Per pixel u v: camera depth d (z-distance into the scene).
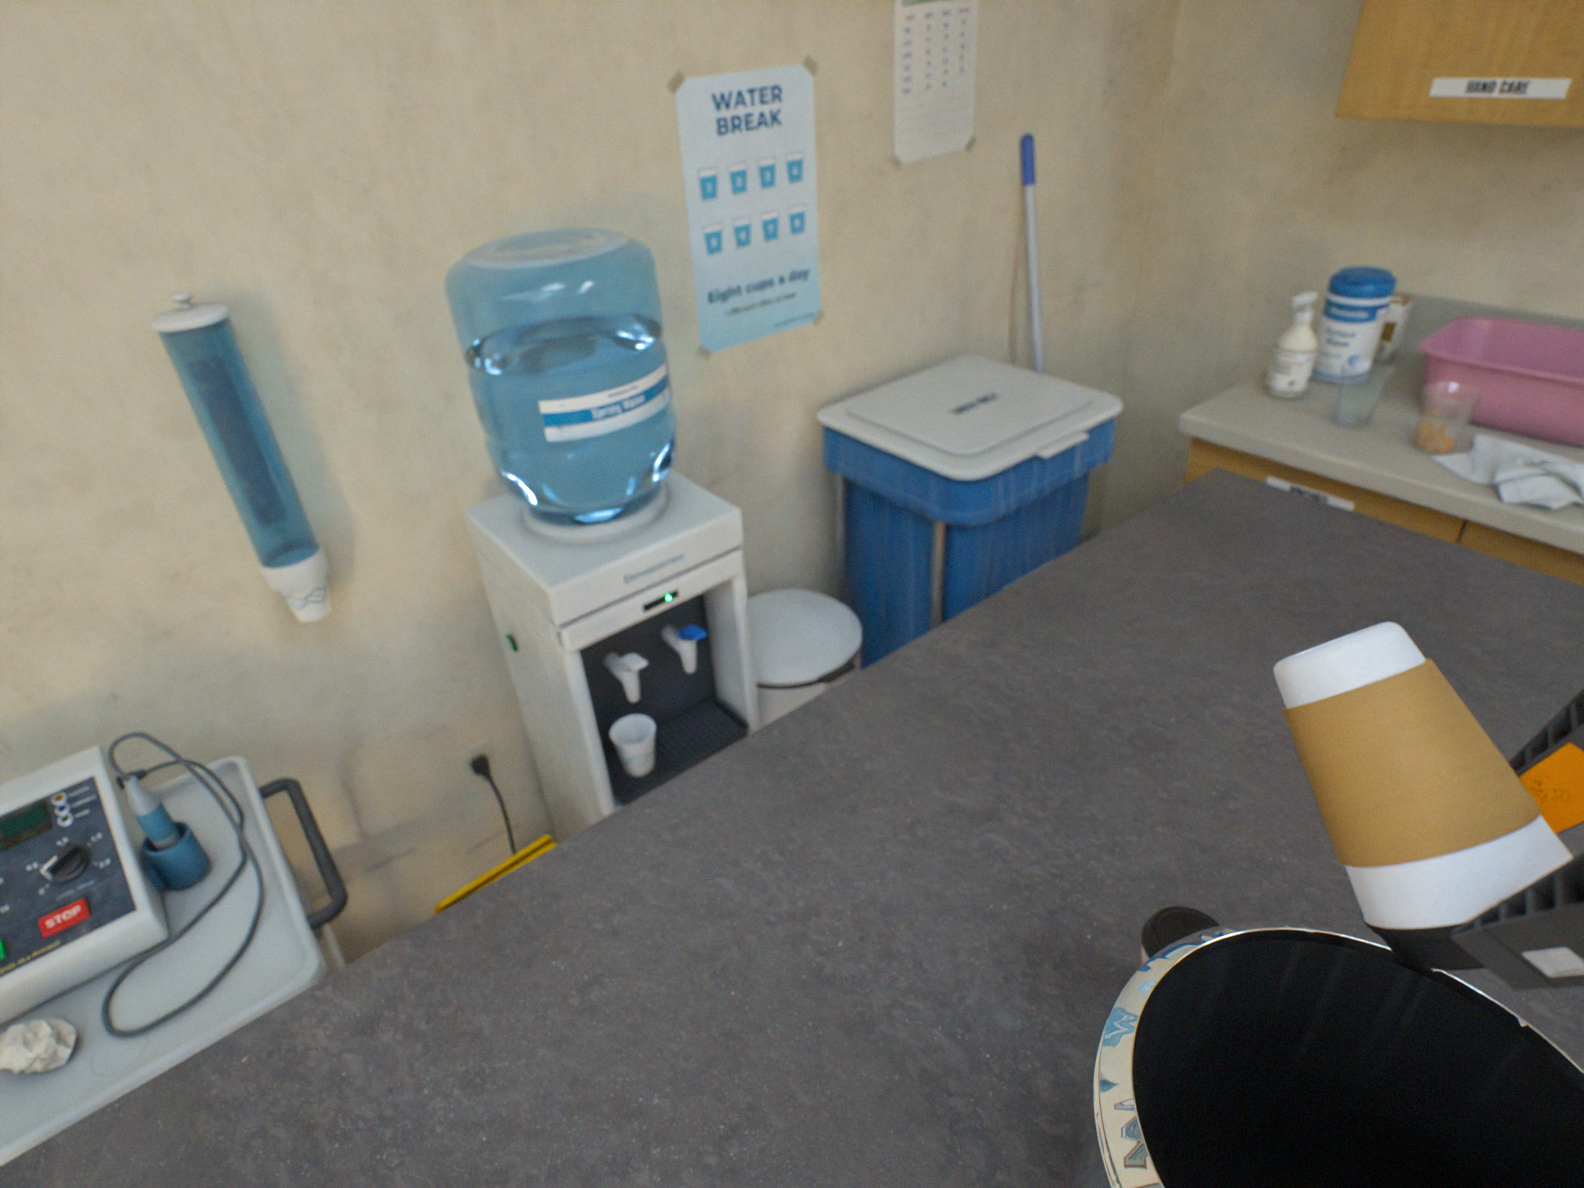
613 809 1.380
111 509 1.148
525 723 1.572
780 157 1.540
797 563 1.976
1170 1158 0.598
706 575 1.295
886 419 1.681
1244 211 2.065
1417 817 0.293
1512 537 1.370
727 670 1.486
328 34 1.089
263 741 1.394
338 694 1.439
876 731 1.060
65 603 1.158
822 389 1.815
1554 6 1.308
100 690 1.224
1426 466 1.447
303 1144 0.712
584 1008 0.792
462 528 1.456
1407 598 1.199
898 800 0.967
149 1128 0.732
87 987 0.953
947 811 0.950
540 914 0.878
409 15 1.132
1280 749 0.988
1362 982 0.482
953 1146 0.676
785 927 0.846
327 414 1.261
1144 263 2.306
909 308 1.874
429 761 1.595
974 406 1.700
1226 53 1.971
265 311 1.165
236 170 1.087
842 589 1.922
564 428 1.113
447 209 1.250
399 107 1.165
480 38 1.191
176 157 1.047
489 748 1.658
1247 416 1.655
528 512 1.284
